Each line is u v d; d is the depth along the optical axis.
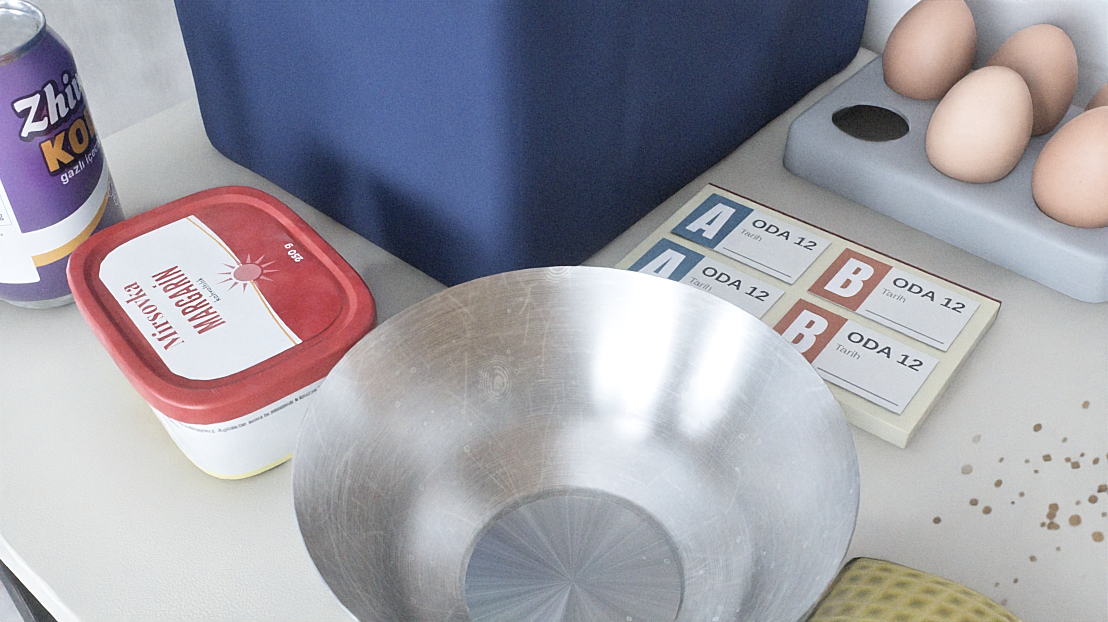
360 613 0.286
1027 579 0.367
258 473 0.398
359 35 0.429
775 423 0.352
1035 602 0.360
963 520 0.385
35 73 0.408
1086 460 0.405
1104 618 0.356
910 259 0.492
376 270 0.487
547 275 0.378
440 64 0.403
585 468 0.389
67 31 0.616
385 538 0.345
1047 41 0.501
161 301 0.393
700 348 0.372
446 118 0.416
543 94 0.403
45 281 0.451
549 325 0.383
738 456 0.364
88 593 0.364
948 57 0.529
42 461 0.406
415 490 0.366
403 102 0.434
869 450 0.409
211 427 0.369
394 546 0.349
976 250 0.492
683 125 0.497
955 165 0.490
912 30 0.533
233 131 0.528
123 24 0.640
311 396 0.386
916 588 0.340
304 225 0.423
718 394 0.370
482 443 0.385
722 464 0.369
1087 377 0.437
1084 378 0.436
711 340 0.369
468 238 0.442
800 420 0.343
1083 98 0.582
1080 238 0.464
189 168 0.546
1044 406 0.425
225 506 0.390
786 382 0.349
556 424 0.392
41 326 0.460
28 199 0.427
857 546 0.377
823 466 0.327
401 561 0.348
